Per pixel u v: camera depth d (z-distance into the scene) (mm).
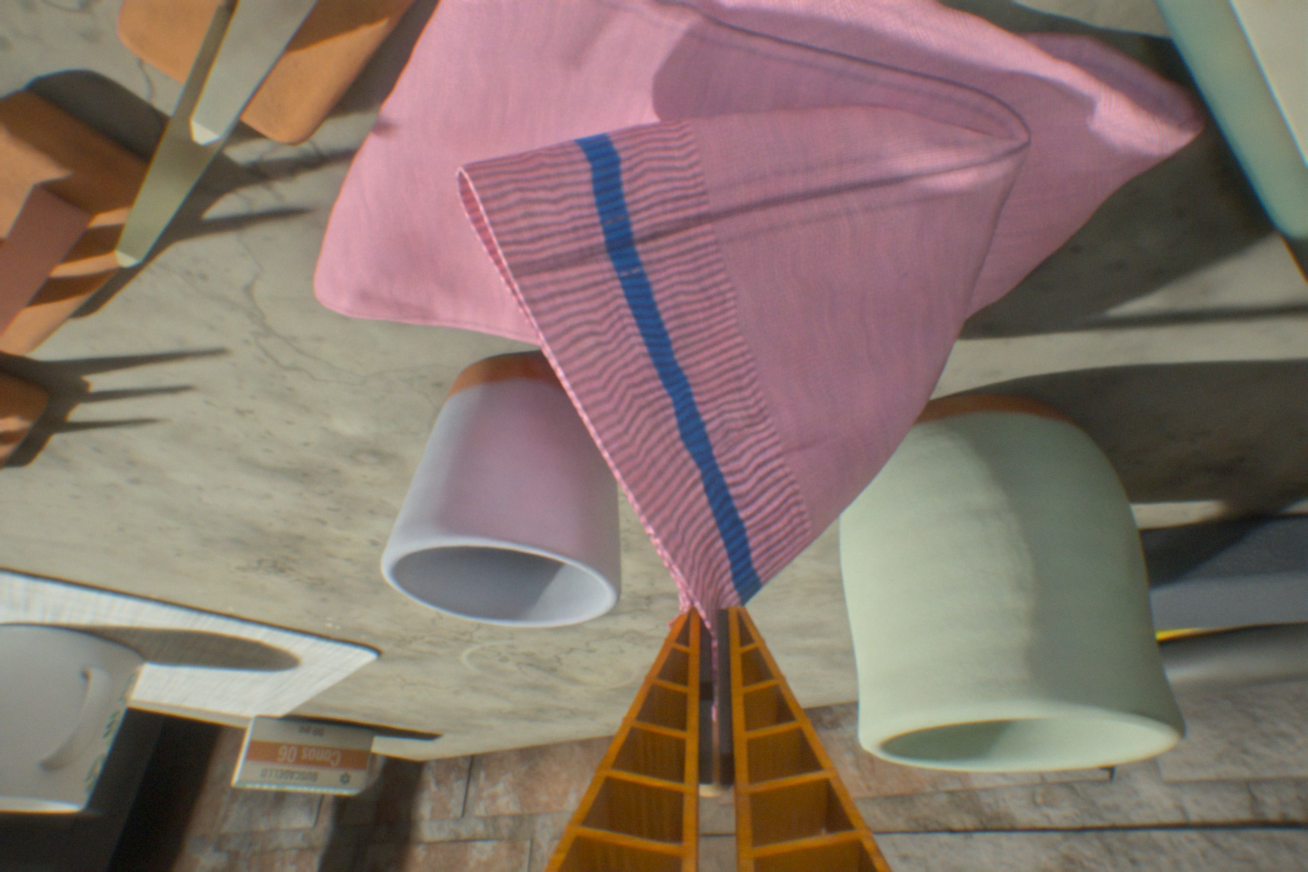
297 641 475
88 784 468
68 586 411
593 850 95
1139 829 418
